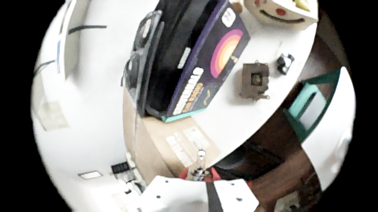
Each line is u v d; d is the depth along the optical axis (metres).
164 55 0.172
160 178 0.105
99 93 0.504
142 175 0.564
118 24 0.331
